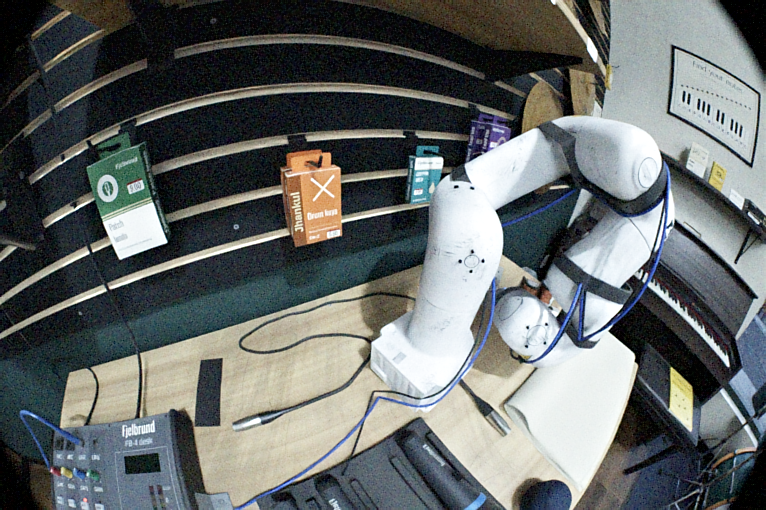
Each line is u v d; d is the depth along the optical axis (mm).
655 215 137
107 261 213
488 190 286
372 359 348
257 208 337
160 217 212
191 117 211
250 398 299
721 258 350
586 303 209
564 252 248
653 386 487
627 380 298
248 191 315
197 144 236
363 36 259
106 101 116
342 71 282
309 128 312
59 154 91
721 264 361
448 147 465
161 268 294
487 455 248
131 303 268
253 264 382
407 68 323
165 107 188
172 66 153
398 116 371
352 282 562
